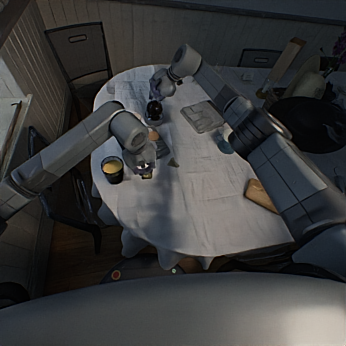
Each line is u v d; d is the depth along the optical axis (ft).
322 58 5.732
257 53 6.857
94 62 6.106
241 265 4.460
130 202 2.387
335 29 6.616
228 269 4.372
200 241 2.228
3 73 3.325
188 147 3.053
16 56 3.557
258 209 2.583
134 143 1.511
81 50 5.741
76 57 5.883
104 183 2.483
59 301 0.275
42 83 4.598
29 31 4.160
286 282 0.328
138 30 5.562
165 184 2.606
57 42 5.452
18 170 1.370
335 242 0.672
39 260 3.641
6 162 2.932
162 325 0.264
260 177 1.121
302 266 0.637
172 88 2.383
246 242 2.295
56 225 4.403
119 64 6.303
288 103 3.066
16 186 1.328
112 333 0.253
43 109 4.528
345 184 2.945
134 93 3.658
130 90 3.694
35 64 4.312
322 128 2.621
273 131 1.186
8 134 3.145
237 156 3.088
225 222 2.410
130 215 2.289
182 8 5.227
